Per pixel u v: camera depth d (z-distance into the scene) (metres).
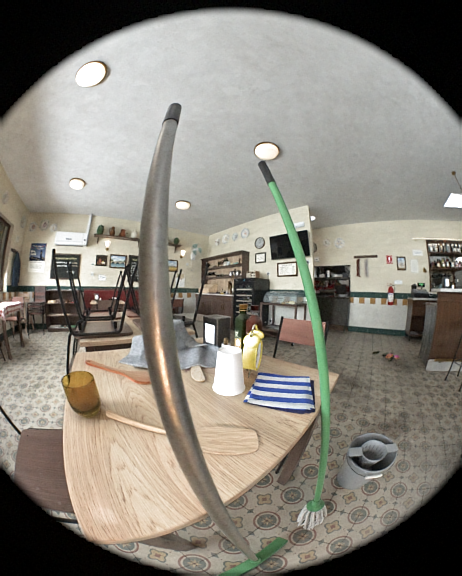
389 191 1.699
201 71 0.472
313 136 1.221
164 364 0.092
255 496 0.366
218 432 0.233
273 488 0.407
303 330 1.001
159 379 0.089
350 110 0.637
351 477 0.275
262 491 0.396
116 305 1.076
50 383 0.845
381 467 0.241
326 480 0.373
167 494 0.089
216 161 1.919
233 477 0.135
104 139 1.043
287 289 3.464
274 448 0.192
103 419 0.203
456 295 0.714
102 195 2.315
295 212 3.250
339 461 0.479
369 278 3.221
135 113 0.832
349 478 0.281
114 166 1.633
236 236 4.568
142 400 0.306
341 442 0.631
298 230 3.232
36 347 1.355
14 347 0.981
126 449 0.153
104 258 3.338
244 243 4.367
